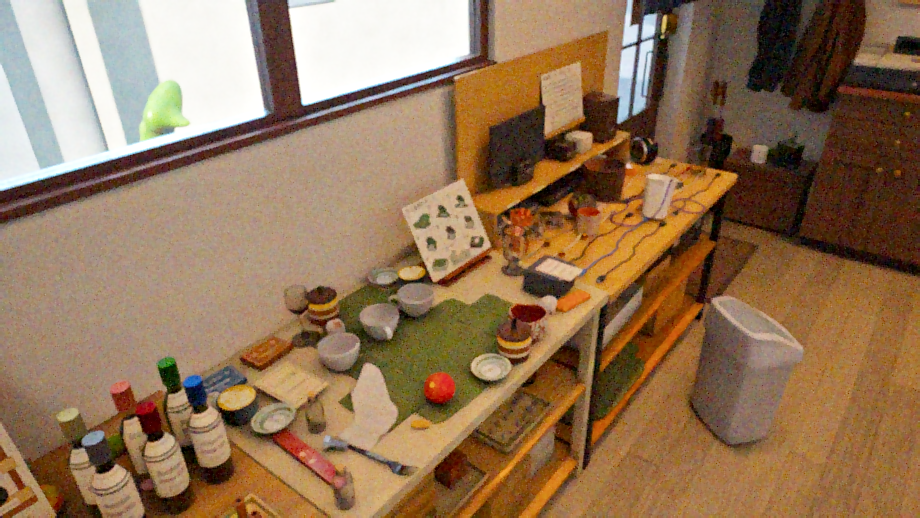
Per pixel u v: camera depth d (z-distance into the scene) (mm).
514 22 2174
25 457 1174
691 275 3440
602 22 2681
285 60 1523
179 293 1447
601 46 2642
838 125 3326
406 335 1676
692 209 2404
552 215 2288
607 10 2685
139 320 1387
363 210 1852
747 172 3825
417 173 1999
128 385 1121
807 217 3608
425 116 1948
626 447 2360
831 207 3515
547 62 2338
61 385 1292
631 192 2554
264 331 1685
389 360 1584
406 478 1258
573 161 2478
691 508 2117
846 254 3614
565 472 2132
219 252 1500
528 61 2235
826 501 2135
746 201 3899
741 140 4080
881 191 3419
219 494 1205
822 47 3447
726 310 2243
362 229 1872
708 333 2359
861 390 2620
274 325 1707
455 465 1628
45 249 1191
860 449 2337
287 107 1568
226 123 1467
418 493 1478
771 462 2288
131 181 1271
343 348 1599
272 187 1567
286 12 1486
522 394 1948
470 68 2045
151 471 1105
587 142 2557
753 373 2173
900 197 3289
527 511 1996
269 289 1656
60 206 1190
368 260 1935
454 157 2129
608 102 2566
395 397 1463
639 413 2518
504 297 1839
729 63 3938
